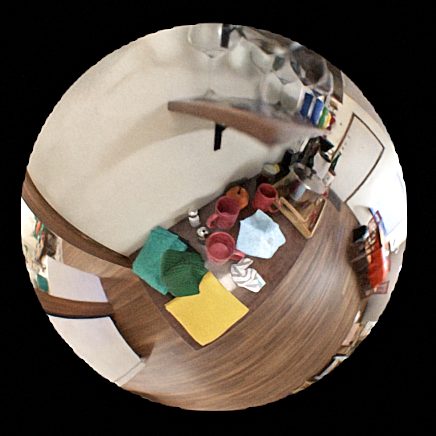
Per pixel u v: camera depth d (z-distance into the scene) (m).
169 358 0.586
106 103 0.069
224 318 0.298
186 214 0.479
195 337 0.256
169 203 0.366
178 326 0.277
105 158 0.142
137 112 0.124
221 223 0.425
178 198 0.378
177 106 0.130
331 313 0.745
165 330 0.791
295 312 0.886
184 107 0.122
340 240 1.342
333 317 0.691
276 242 0.437
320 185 0.366
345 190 1.675
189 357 0.630
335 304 0.805
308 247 1.296
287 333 0.752
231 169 0.452
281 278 0.369
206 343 0.247
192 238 0.437
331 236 1.381
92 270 0.964
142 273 0.302
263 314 0.919
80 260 0.977
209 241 0.364
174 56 0.056
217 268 0.388
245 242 0.435
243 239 0.441
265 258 0.408
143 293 0.971
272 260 0.404
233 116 0.085
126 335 0.642
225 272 0.382
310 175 0.383
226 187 0.533
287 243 0.439
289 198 0.468
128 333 0.668
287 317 0.868
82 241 0.177
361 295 0.663
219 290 0.342
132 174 0.212
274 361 0.533
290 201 0.470
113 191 0.201
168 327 0.815
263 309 0.949
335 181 1.846
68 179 0.095
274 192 0.457
